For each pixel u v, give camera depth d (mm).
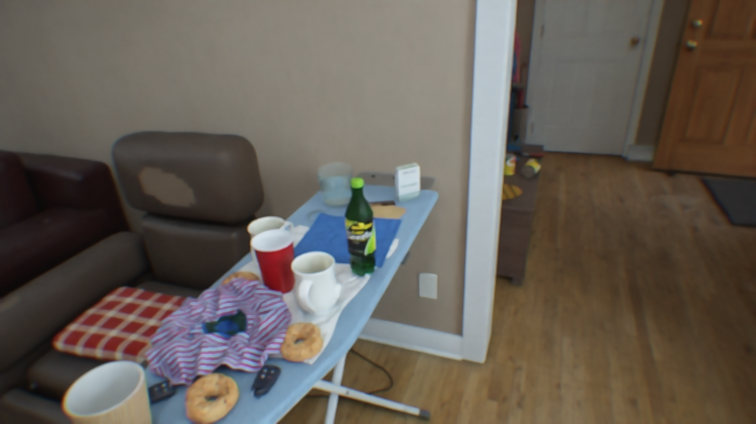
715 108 3422
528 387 1879
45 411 1364
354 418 1792
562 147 4241
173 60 1913
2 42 2212
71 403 658
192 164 1562
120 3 1884
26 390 1545
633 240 2837
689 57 3356
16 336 1468
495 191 1654
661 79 3746
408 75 1598
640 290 2398
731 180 3490
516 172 2690
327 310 942
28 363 1542
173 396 788
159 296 1653
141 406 672
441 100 1596
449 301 1951
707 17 3220
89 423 627
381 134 1729
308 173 1921
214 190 1578
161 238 1788
